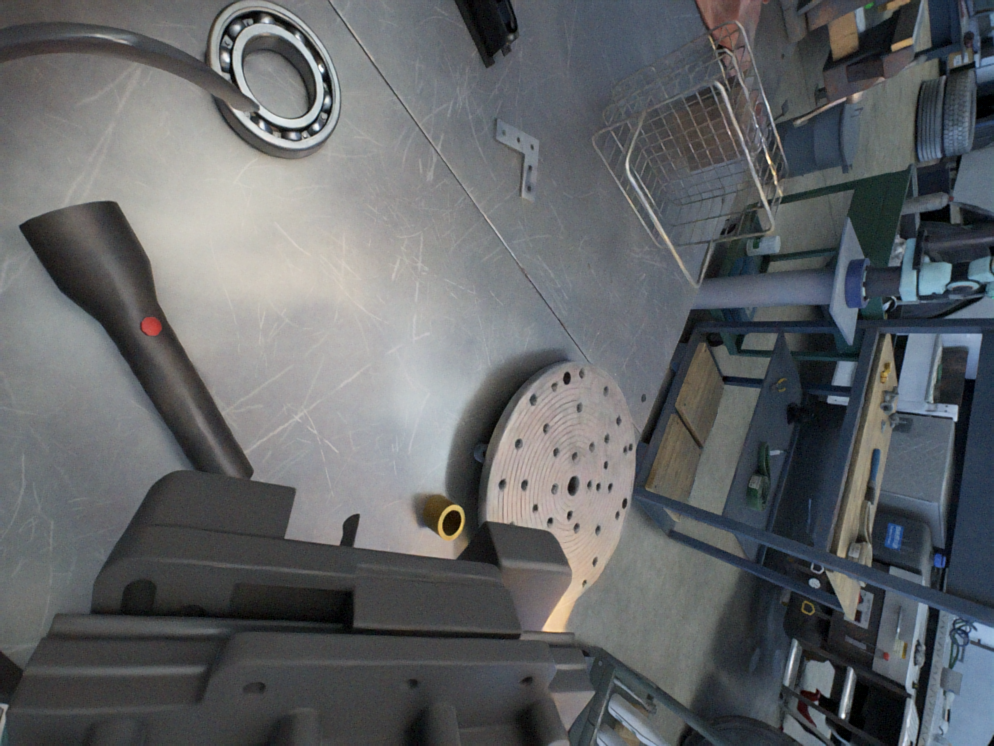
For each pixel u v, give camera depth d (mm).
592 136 501
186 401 252
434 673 58
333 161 325
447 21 378
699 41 650
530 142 443
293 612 64
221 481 66
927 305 3225
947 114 6041
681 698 2746
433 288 387
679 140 633
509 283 443
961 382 2948
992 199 3273
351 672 53
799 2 834
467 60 394
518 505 413
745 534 1664
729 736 2598
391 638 57
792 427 2223
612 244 547
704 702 2973
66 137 235
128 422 259
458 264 402
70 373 242
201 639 54
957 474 3153
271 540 60
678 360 2334
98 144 243
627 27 538
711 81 389
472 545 90
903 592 1307
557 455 446
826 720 3598
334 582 61
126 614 56
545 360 484
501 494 398
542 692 69
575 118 490
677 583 2612
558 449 447
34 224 204
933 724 2644
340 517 346
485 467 397
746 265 2387
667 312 642
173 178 265
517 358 457
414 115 364
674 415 2236
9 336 226
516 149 433
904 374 3020
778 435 2098
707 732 1517
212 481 65
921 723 2642
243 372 296
